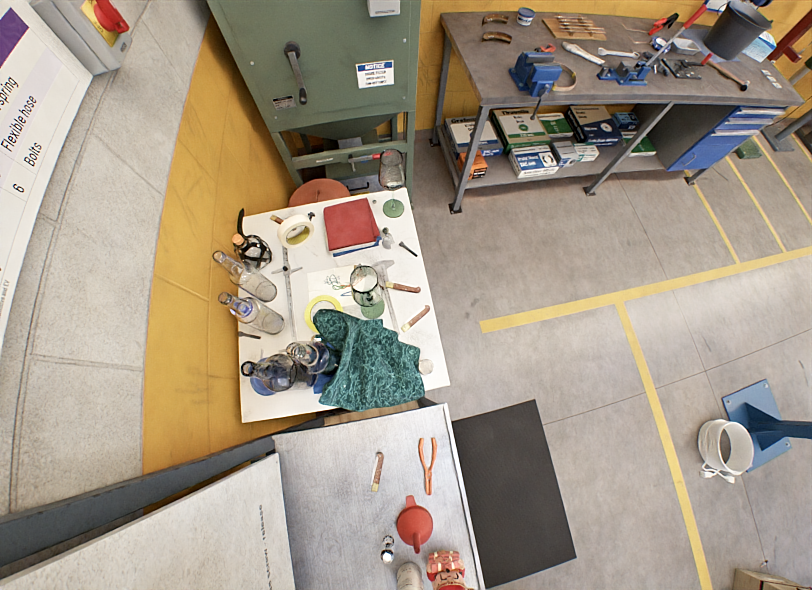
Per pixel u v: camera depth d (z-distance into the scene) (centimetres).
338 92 109.1
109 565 23.1
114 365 41.0
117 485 31.9
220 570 38.8
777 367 165.8
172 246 60.5
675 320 176.3
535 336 171.8
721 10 139.9
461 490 74.2
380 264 86.5
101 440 35.9
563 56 126.0
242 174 104.1
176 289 60.0
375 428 80.5
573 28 134.0
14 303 27.5
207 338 68.8
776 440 138.2
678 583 125.8
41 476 26.6
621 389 161.7
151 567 27.8
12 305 27.2
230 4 72.3
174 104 65.1
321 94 108.2
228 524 44.1
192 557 34.4
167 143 61.7
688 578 126.4
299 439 78.9
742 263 192.5
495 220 197.6
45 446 28.0
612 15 144.4
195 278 67.7
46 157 31.9
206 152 79.5
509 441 151.9
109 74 44.6
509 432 153.5
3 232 26.1
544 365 166.2
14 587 14.8
